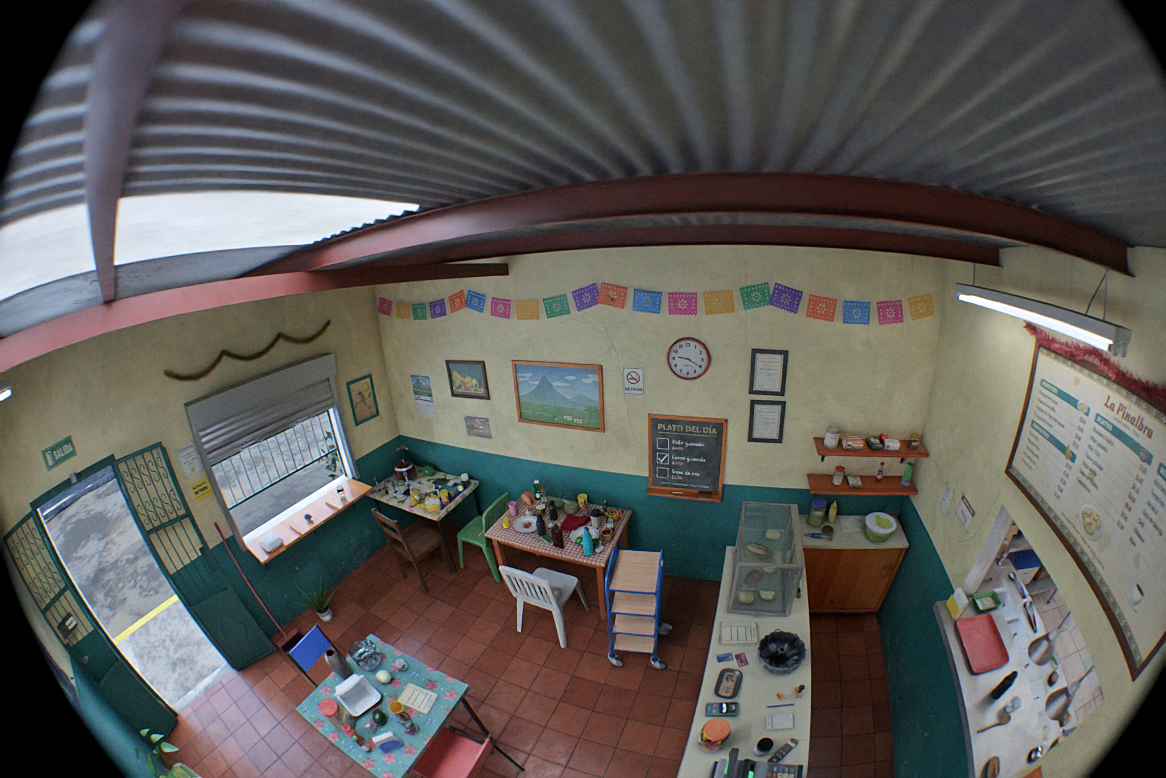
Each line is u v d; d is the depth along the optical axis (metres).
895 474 2.469
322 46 0.221
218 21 0.107
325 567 2.928
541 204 1.045
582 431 3.248
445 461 3.925
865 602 2.435
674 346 2.790
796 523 2.041
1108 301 0.532
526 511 3.240
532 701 2.107
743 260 2.488
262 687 1.566
